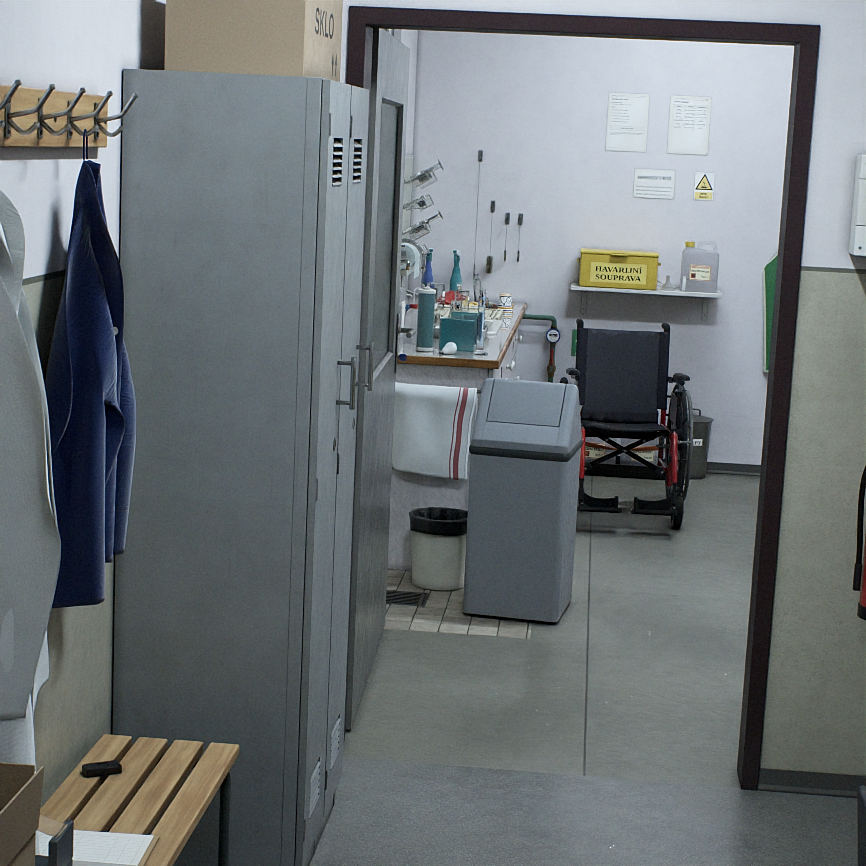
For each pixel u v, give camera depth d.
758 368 9.244
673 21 4.390
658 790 4.662
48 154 3.142
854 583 4.476
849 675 4.632
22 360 2.686
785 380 4.510
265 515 3.707
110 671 3.786
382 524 5.742
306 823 3.855
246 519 3.712
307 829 3.876
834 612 4.609
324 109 3.559
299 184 3.585
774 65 8.984
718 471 9.347
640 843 4.299
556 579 6.185
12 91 2.668
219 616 3.753
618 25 4.404
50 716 3.365
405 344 7.130
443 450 6.746
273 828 3.820
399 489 6.868
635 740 5.049
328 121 3.562
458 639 5.992
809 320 4.491
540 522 6.163
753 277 9.169
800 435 4.541
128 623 3.775
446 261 9.306
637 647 5.998
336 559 4.076
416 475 6.853
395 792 4.559
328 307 3.710
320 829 4.234
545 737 5.039
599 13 4.415
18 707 2.777
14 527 2.741
